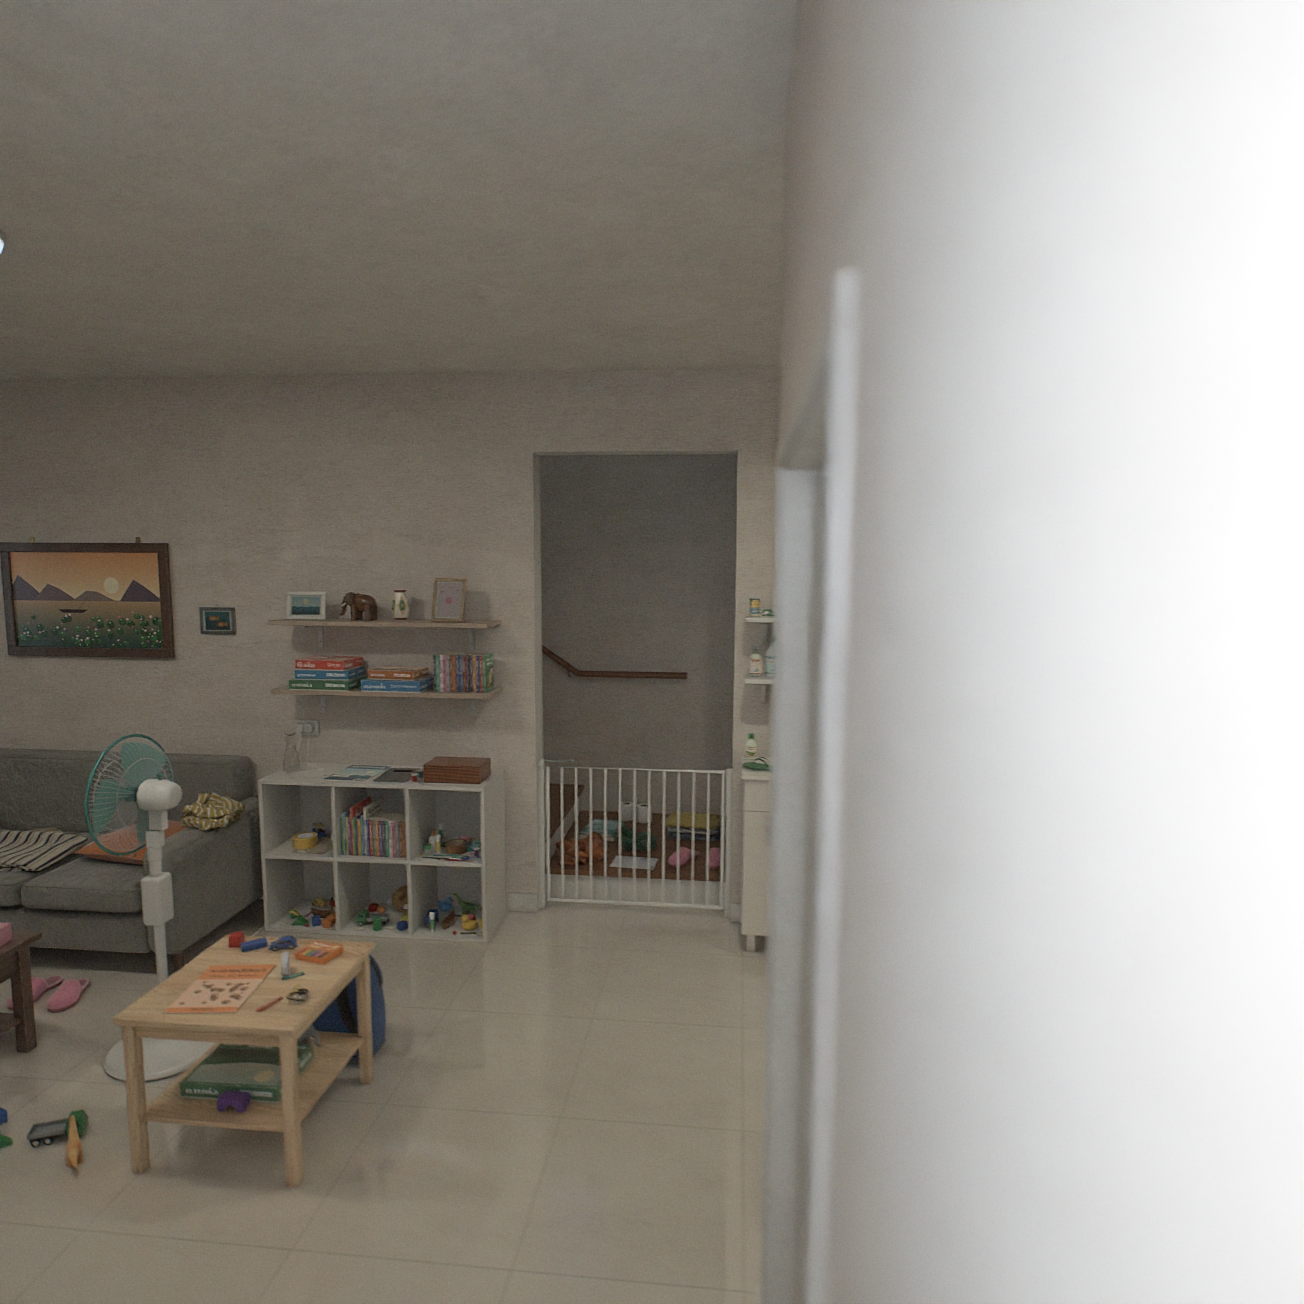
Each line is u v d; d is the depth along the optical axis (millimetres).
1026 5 242
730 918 4254
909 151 413
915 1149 363
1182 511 152
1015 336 247
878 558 485
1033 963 224
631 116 1700
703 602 5301
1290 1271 119
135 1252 2225
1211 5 145
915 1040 366
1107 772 181
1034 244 232
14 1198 2410
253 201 2119
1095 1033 185
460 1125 2728
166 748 4482
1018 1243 232
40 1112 2781
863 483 550
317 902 4364
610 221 2234
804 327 1110
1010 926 243
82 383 4304
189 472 4298
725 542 5245
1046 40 225
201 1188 2451
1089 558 192
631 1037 3232
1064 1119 201
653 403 4021
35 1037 3145
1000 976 251
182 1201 2402
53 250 2469
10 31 1434
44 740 4551
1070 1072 198
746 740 4156
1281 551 124
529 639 4212
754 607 3980
